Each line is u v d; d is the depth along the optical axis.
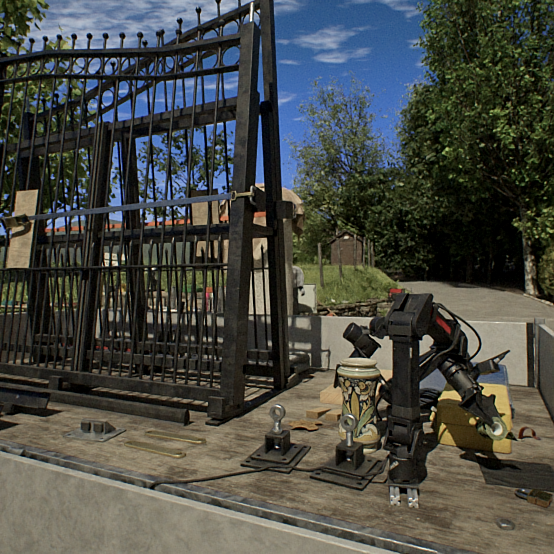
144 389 1.783
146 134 2.252
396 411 1.077
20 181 2.688
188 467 1.197
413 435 1.051
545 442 1.384
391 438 1.082
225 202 6.773
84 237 2.077
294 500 1.015
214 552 0.981
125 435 1.451
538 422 1.584
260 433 1.469
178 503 1.030
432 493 1.048
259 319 2.764
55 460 1.264
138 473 1.160
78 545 1.156
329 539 0.879
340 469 1.129
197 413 1.696
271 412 1.271
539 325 2.074
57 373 2.008
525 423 1.573
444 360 1.235
